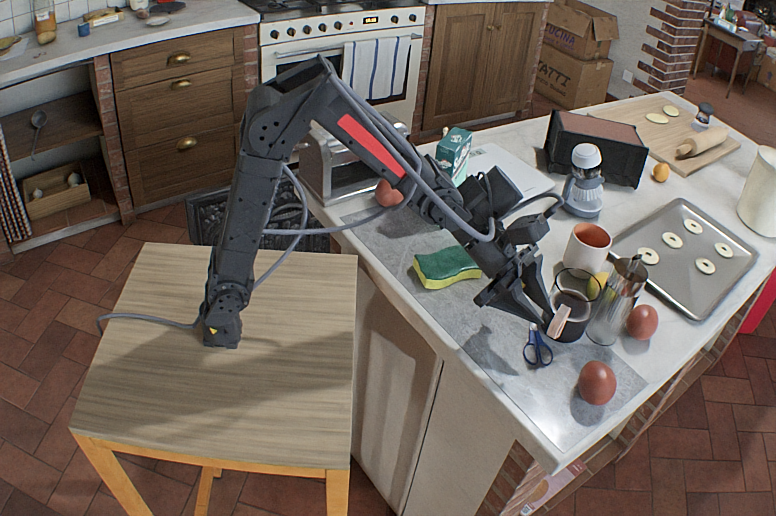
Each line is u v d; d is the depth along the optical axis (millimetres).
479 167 1254
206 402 726
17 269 2117
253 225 690
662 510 1467
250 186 655
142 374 748
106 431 660
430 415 1113
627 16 3661
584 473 1499
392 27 2648
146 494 1425
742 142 1646
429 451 1154
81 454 1486
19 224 2102
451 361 852
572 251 978
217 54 2240
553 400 771
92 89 2420
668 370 822
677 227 1163
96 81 1989
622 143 1198
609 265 1036
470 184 772
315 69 652
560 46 3773
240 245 704
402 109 2992
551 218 1148
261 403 737
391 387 1222
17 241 2128
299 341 835
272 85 639
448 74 3045
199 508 1296
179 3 2312
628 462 1631
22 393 1619
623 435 1558
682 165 1385
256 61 2381
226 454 665
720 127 1525
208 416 708
